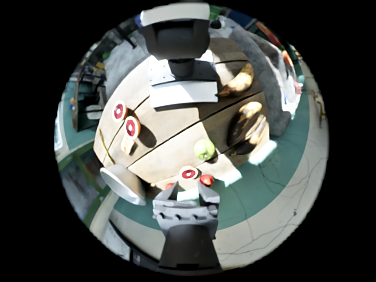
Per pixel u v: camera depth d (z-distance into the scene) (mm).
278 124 198
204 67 120
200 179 254
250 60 126
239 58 109
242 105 183
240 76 120
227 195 214
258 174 198
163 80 127
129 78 117
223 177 305
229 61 125
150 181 279
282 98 223
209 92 157
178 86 146
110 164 233
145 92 149
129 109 159
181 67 88
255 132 197
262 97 169
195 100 163
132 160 228
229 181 267
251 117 157
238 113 173
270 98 180
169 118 186
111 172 145
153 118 181
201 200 92
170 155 229
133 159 226
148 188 306
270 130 275
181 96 156
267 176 159
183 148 223
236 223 94
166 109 176
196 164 252
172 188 100
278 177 115
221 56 114
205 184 232
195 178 283
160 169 251
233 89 132
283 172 107
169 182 284
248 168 257
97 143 175
